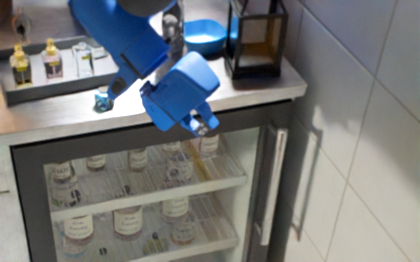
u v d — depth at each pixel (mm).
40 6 1671
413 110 1145
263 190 1590
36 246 1507
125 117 1336
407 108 1160
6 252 1549
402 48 1143
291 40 1532
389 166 1245
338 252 1505
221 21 1611
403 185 1214
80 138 1341
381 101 1231
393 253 1289
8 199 1446
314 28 1420
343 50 1324
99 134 1349
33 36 1561
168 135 1398
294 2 1485
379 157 1271
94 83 1393
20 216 1487
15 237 1526
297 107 1564
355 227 1409
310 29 1437
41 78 1421
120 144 1378
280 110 1437
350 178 1390
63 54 1494
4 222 1486
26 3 1683
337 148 1419
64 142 1336
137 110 1341
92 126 1328
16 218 1488
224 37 1466
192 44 1453
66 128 1315
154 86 1166
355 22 1266
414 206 1194
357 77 1293
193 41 1530
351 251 1446
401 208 1234
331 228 1515
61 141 1333
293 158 1638
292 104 1435
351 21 1279
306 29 1454
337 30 1333
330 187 1482
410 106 1151
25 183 1378
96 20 1087
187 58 1060
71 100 1368
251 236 1697
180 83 1084
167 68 1384
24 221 1621
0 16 1601
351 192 1397
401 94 1169
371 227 1348
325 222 1538
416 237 1207
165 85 1110
